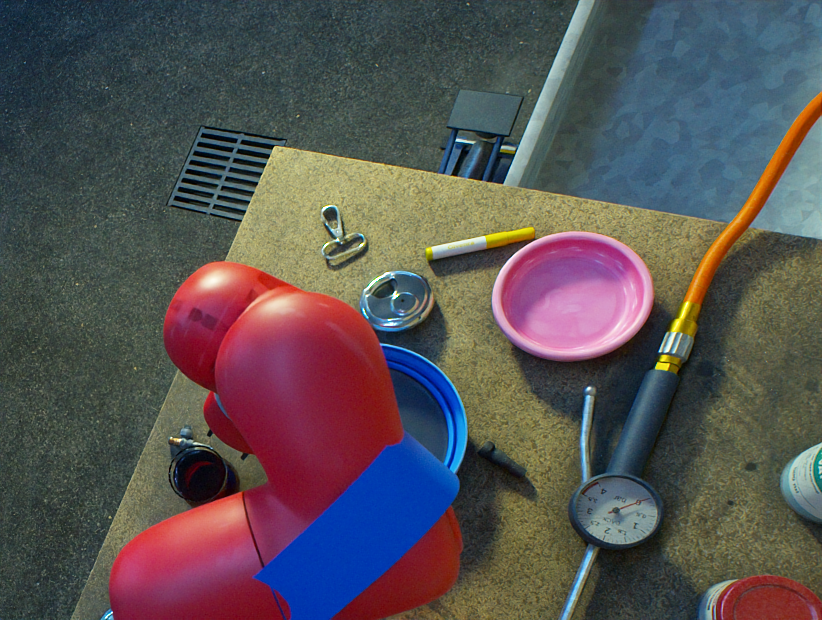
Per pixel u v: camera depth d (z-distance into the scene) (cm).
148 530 41.3
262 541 36.8
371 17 181.8
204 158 190.8
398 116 174.4
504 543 72.0
